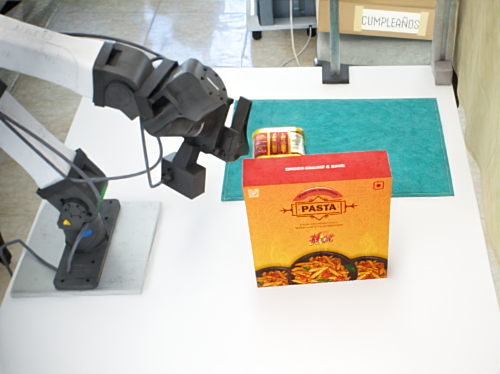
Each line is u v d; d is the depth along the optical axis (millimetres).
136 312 1137
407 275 1192
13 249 2218
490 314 1137
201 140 1108
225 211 1294
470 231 1263
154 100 980
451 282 1182
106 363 1071
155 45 3018
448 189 1334
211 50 2994
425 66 1616
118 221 1261
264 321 1126
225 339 1102
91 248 1190
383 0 2038
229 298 1157
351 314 1136
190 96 974
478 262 1213
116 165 1380
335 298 1158
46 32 952
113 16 3179
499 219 1172
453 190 1332
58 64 947
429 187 1337
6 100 1024
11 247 2224
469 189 1337
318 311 1140
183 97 978
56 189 1086
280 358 1079
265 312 1138
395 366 1070
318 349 1090
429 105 1512
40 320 1125
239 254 1223
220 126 1089
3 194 2388
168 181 1107
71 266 1175
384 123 1469
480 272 1197
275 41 3043
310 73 1596
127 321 1125
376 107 1506
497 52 1195
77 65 942
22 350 1087
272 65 2919
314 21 3012
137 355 1081
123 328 1116
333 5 1463
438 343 1099
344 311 1140
